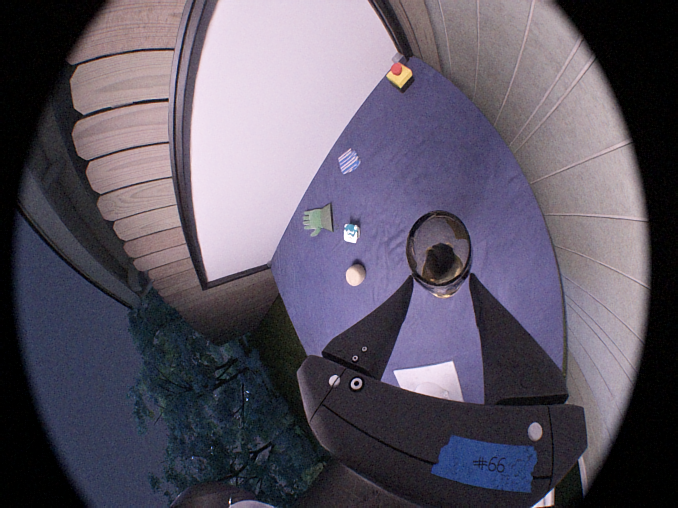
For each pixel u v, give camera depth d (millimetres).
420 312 504
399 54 260
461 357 400
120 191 193
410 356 562
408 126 377
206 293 1253
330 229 716
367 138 491
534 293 194
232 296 1723
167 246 569
